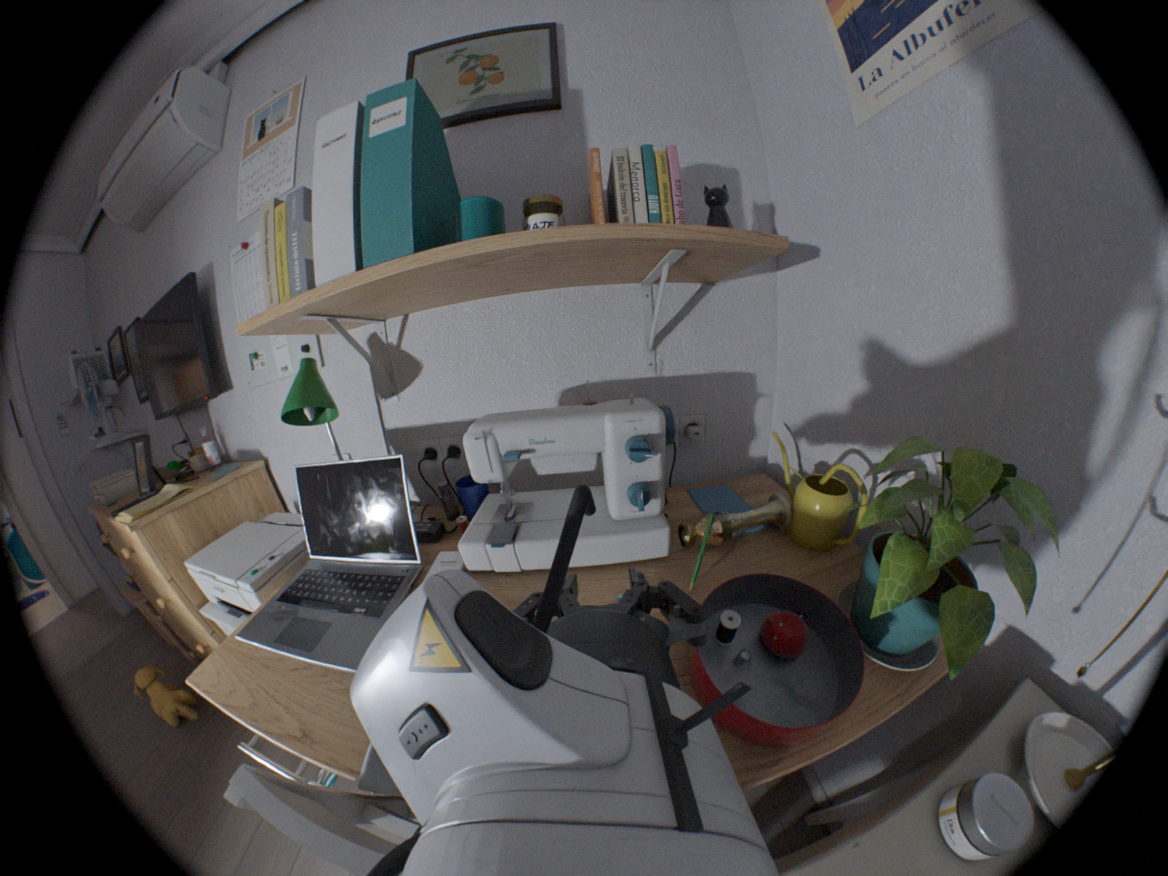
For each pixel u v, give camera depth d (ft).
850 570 1.062
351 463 1.350
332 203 0.783
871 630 0.653
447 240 1.217
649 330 1.882
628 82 1.265
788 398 1.928
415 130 0.749
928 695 0.574
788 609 0.940
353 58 0.868
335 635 0.826
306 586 1.061
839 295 1.267
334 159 0.707
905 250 0.781
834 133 0.871
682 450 2.199
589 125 1.387
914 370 0.882
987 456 0.384
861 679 0.467
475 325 1.797
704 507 1.862
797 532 1.347
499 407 1.992
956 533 0.408
